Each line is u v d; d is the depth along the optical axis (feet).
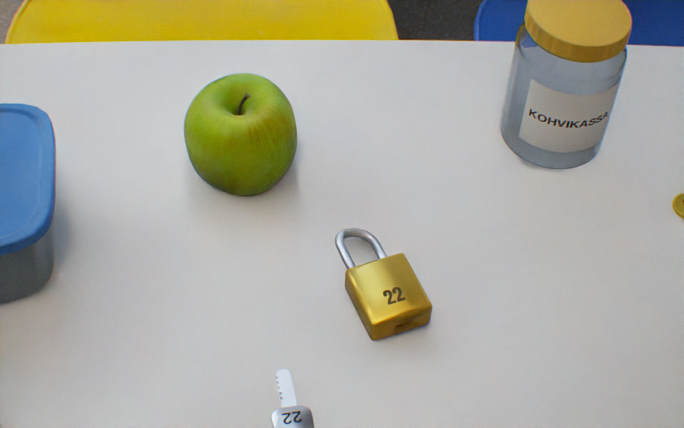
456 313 2.117
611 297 2.152
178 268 2.171
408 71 2.588
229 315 2.098
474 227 2.266
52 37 3.956
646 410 1.973
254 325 2.084
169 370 2.008
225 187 2.255
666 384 2.012
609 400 1.988
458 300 2.138
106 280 2.144
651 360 2.050
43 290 2.121
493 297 2.145
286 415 1.944
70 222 2.242
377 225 2.262
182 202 2.289
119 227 2.237
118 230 2.232
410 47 2.648
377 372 2.021
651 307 2.137
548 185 2.353
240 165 2.185
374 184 2.339
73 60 2.585
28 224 1.960
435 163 2.387
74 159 2.363
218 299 2.123
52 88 2.516
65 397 1.957
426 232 2.254
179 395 1.972
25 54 2.597
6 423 1.913
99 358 2.019
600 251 2.232
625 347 2.070
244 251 2.205
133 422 1.929
